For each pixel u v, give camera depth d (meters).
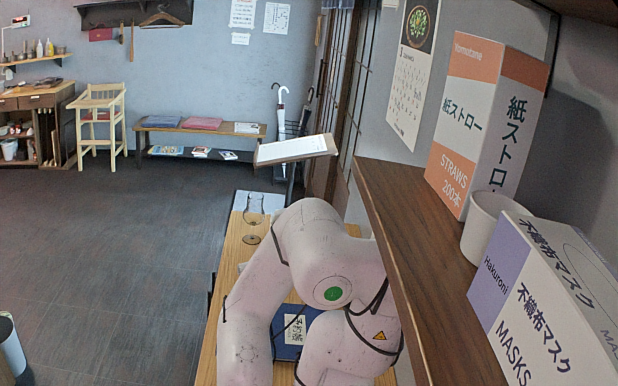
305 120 3.366
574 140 0.332
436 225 0.410
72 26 3.088
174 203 3.190
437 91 0.746
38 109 3.240
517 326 0.238
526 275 0.231
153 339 2.060
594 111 0.286
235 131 3.439
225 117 3.685
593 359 0.157
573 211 0.345
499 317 0.262
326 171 2.593
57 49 3.230
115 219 2.946
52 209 3.020
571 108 0.329
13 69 3.281
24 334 1.971
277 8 2.997
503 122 0.346
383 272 0.433
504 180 0.389
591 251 0.236
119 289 2.338
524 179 0.450
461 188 0.415
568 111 0.336
